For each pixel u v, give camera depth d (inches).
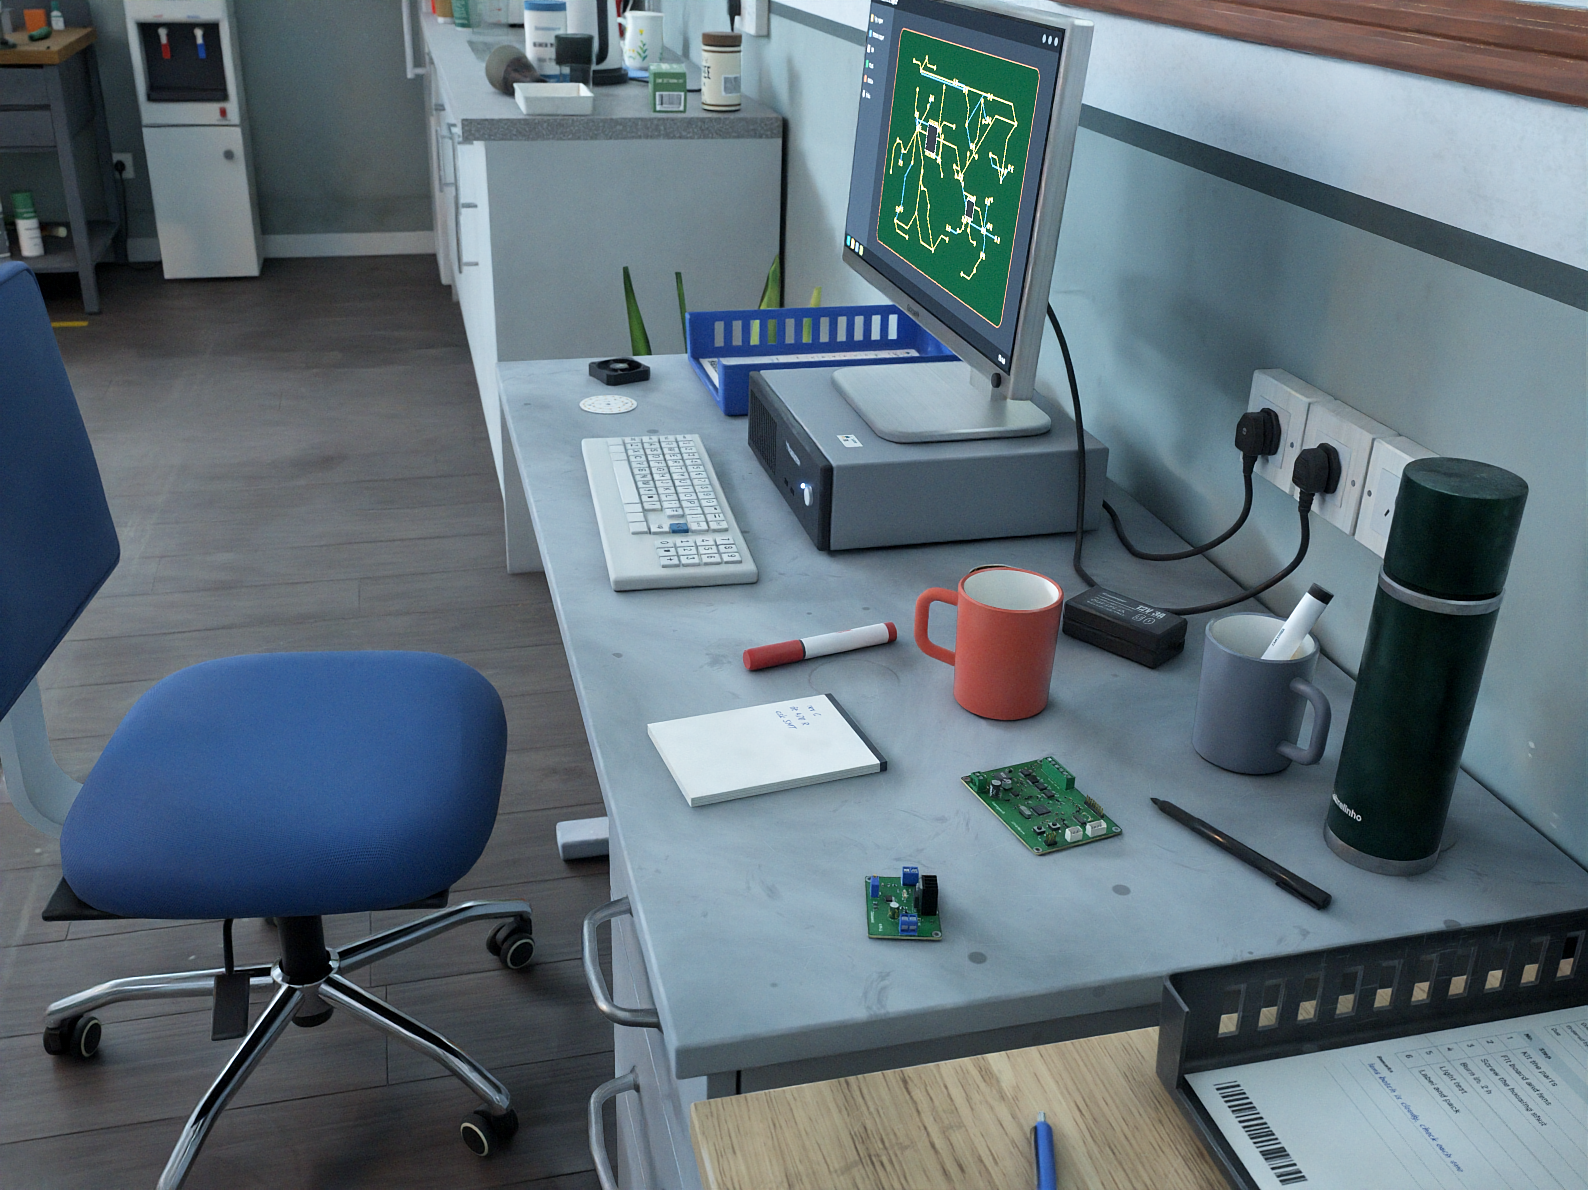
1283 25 49.24
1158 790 42.21
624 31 169.38
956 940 35.96
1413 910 37.55
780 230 118.36
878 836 39.78
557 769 96.24
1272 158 51.74
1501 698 42.80
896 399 60.22
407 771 63.50
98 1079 70.67
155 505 133.52
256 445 147.97
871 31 63.41
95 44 201.71
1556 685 40.67
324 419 155.47
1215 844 39.76
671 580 52.98
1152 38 59.10
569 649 49.07
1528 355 40.69
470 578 121.72
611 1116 69.53
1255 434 50.36
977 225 52.71
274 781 62.65
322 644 110.69
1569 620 40.01
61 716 100.35
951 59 54.79
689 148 111.93
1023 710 45.30
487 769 65.69
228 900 57.43
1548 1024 33.59
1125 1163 29.82
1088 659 49.25
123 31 201.88
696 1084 35.10
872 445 56.63
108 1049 72.47
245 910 57.69
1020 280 49.30
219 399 160.26
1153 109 59.47
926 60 57.24
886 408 59.16
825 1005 33.75
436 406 160.26
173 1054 72.30
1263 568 54.37
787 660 48.04
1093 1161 29.84
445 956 79.40
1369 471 46.05
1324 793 42.32
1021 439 57.73
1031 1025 35.32
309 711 67.93
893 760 43.24
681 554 54.13
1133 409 63.13
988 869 38.59
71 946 79.23
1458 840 40.40
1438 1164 29.79
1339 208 48.29
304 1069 71.66
